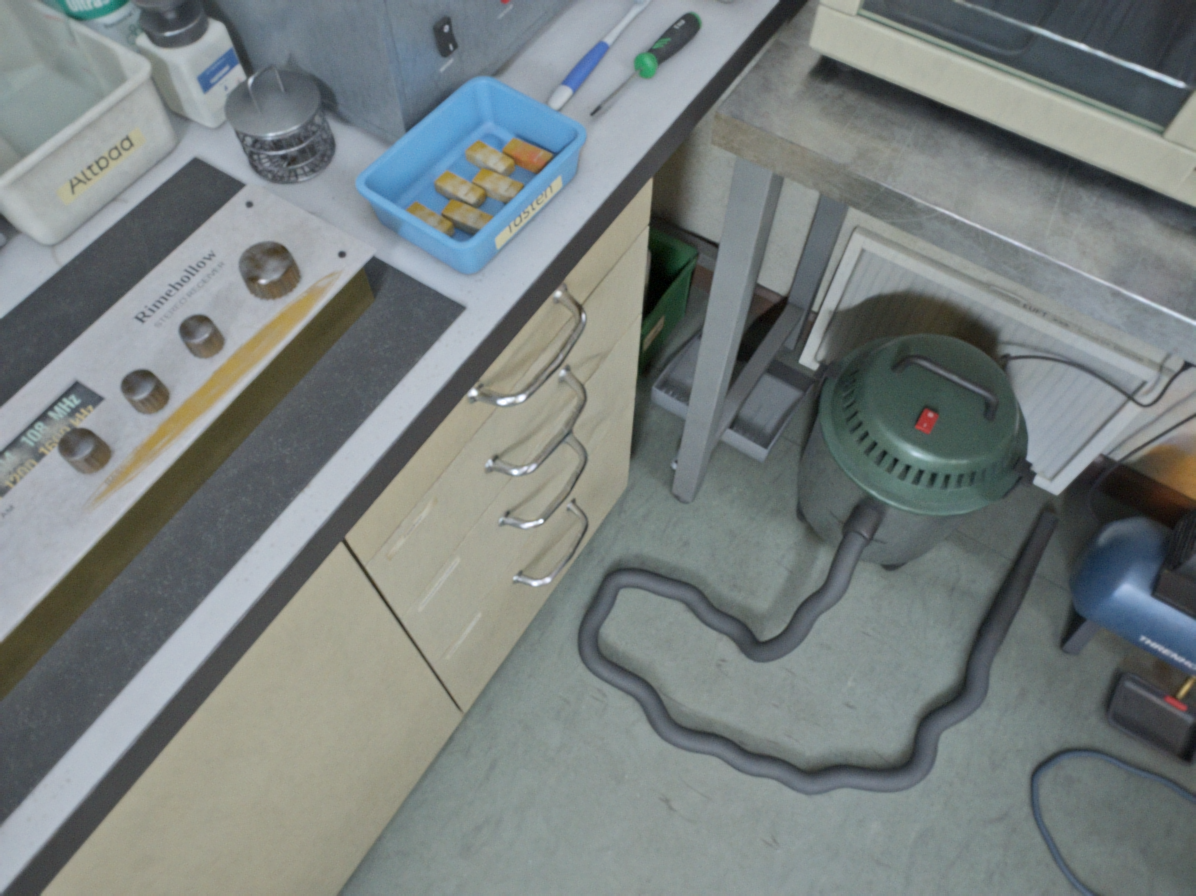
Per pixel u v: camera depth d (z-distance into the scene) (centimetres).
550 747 134.7
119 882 63.1
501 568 106.9
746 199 87.6
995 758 133.7
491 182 69.3
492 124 73.5
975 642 142.2
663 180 160.2
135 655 52.7
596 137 73.7
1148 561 124.1
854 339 157.2
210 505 57.4
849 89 76.3
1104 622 129.8
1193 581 117.1
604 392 106.8
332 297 60.4
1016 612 141.5
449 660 107.6
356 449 59.7
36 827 48.5
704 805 130.7
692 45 79.1
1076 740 134.9
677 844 128.2
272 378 59.0
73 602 52.7
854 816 129.9
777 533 151.3
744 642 137.7
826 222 136.8
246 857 82.3
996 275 133.6
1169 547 122.6
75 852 51.1
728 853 127.6
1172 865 126.5
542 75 77.3
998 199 70.2
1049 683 139.0
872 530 126.0
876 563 143.1
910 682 139.2
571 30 80.2
